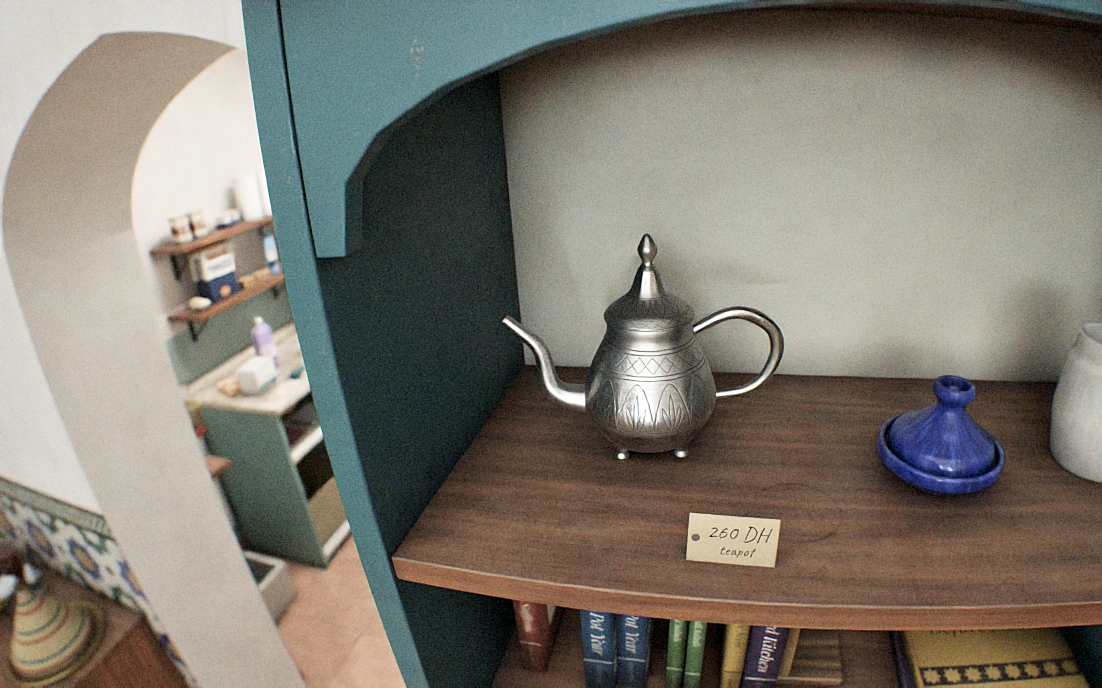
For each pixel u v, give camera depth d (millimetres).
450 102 456
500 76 557
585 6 225
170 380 1361
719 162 539
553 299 636
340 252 300
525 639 578
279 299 3050
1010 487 383
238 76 2589
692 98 522
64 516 1218
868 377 577
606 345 458
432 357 449
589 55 529
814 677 534
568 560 376
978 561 323
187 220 2222
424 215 426
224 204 2603
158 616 1274
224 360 2659
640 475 459
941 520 365
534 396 599
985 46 430
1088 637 457
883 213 515
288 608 2403
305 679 2040
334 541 2769
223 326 2646
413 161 405
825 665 546
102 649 1156
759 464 457
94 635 1193
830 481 425
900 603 305
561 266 619
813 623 322
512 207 607
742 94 509
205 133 2432
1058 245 474
